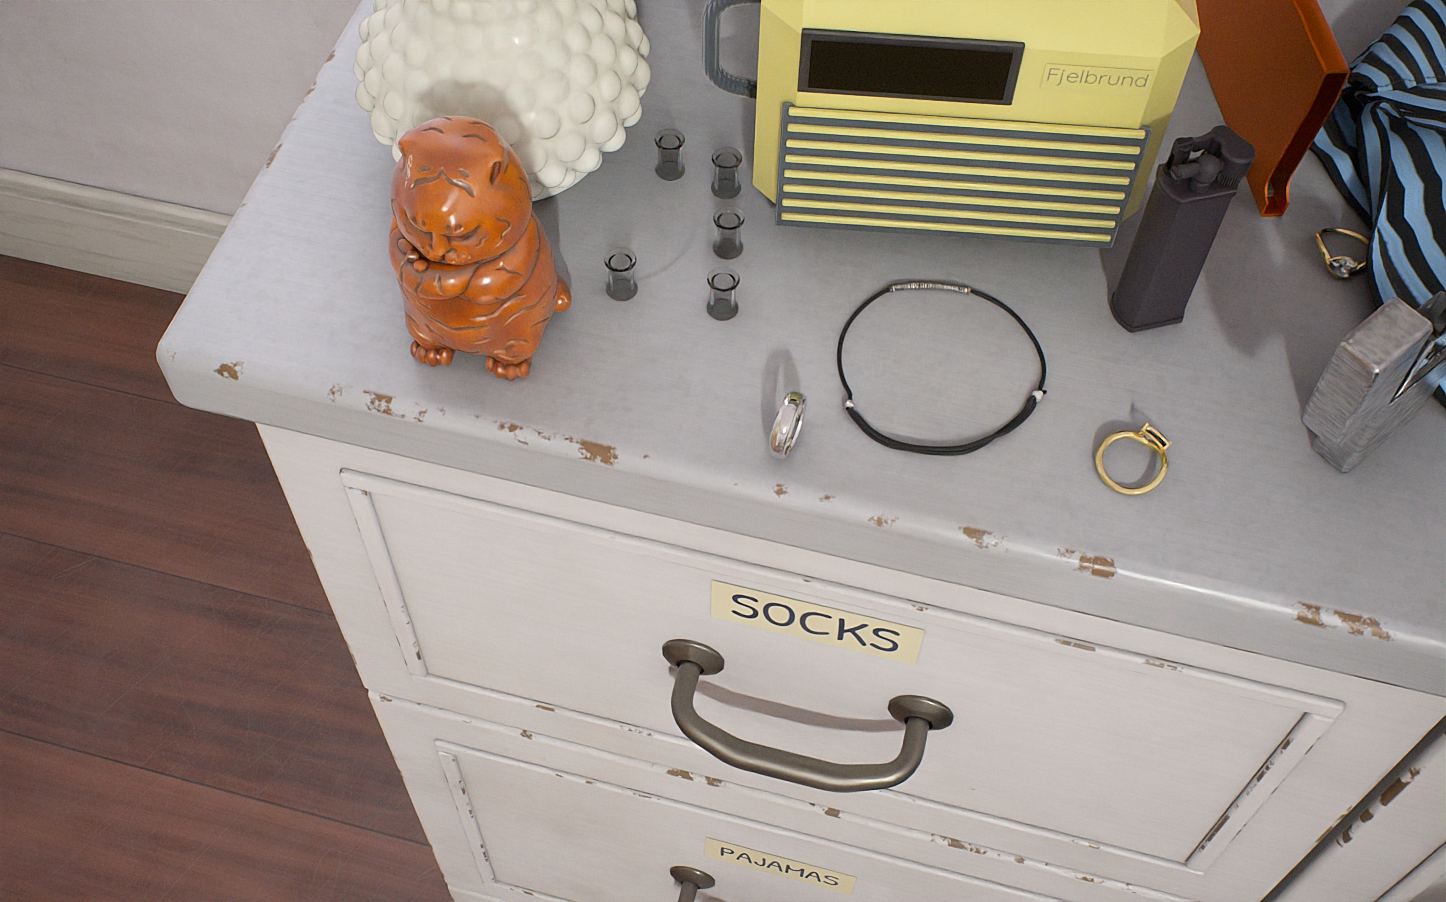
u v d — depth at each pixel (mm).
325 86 524
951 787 600
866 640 519
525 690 633
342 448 507
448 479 505
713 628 542
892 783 538
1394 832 532
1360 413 386
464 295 419
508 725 672
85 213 1580
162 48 1361
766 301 471
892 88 423
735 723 605
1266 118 482
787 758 544
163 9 1320
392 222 423
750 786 654
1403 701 461
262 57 1337
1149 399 450
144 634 1423
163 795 1334
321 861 1301
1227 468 436
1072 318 467
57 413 1566
